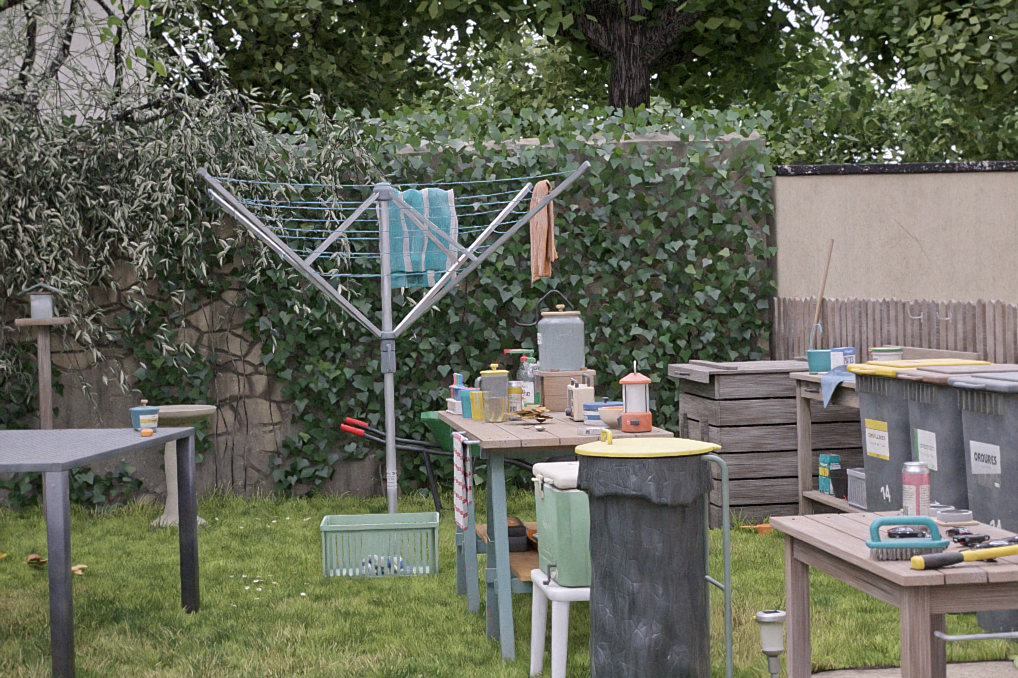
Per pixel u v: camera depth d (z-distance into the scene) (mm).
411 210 8757
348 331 11179
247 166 11035
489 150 11203
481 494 11004
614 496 5180
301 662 6324
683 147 11436
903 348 8899
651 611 5167
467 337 11270
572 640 6517
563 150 11175
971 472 6523
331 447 11148
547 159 11177
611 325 11239
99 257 10969
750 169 11292
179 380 10989
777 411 9310
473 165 11265
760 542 8880
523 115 11128
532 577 5986
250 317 11120
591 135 11292
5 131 10611
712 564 8287
